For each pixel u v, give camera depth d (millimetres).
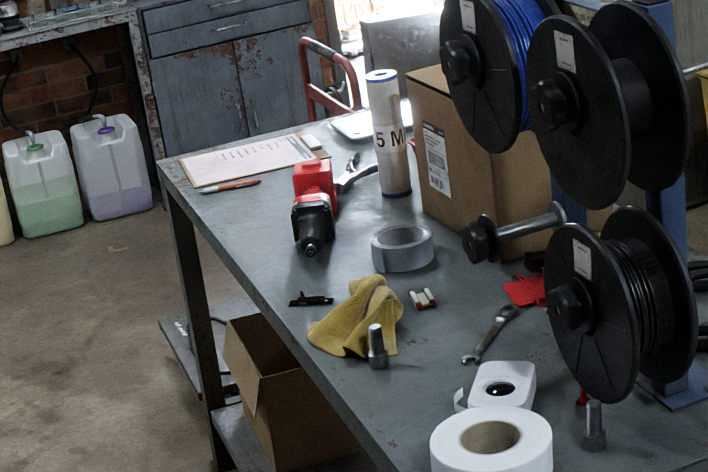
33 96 5549
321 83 5170
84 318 4371
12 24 5086
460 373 1733
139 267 4706
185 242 3042
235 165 2855
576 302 1446
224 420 3095
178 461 3314
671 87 1312
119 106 5600
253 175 2773
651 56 1342
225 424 3074
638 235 1465
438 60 5014
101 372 3938
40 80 5534
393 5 7967
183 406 3603
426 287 2003
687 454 1383
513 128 1588
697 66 1408
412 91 2255
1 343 4323
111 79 5565
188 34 5061
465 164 2094
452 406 1654
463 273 2044
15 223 5509
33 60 5509
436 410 1655
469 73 1660
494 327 1822
